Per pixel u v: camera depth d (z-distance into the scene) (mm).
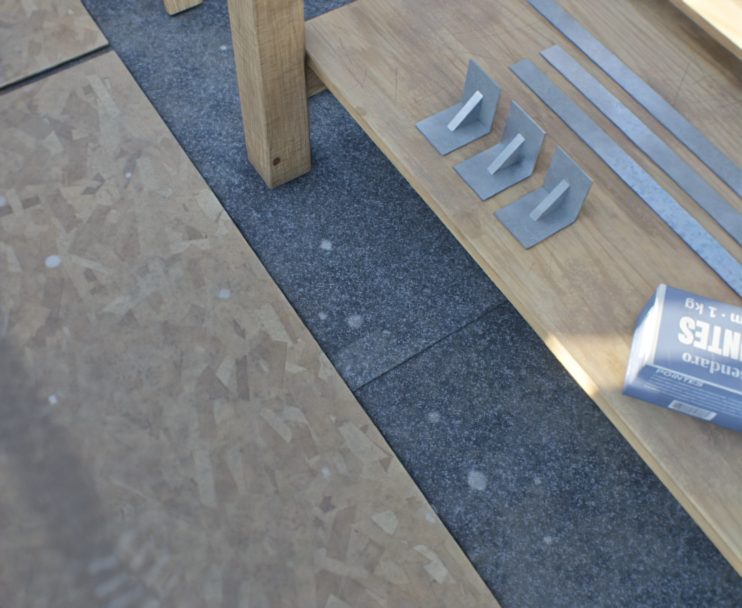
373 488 922
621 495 937
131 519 896
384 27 1007
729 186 894
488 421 979
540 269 830
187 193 1128
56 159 1152
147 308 1033
